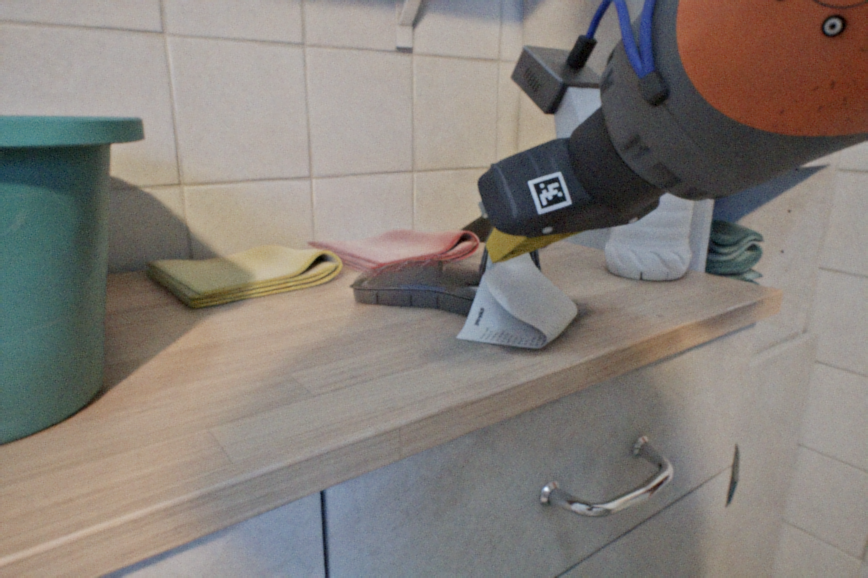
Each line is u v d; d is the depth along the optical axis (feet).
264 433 0.989
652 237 1.886
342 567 1.095
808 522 3.255
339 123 2.368
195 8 1.969
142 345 1.362
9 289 0.869
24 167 0.829
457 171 2.780
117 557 0.785
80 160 0.905
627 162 0.989
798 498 3.278
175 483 0.853
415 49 2.496
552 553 1.502
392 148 2.540
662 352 1.492
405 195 2.635
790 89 0.710
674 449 1.765
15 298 0.879
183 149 2.047
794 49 0.677
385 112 2.480
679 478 1.828
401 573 1.192
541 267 2.096
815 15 0.644
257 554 0.978
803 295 2.993
